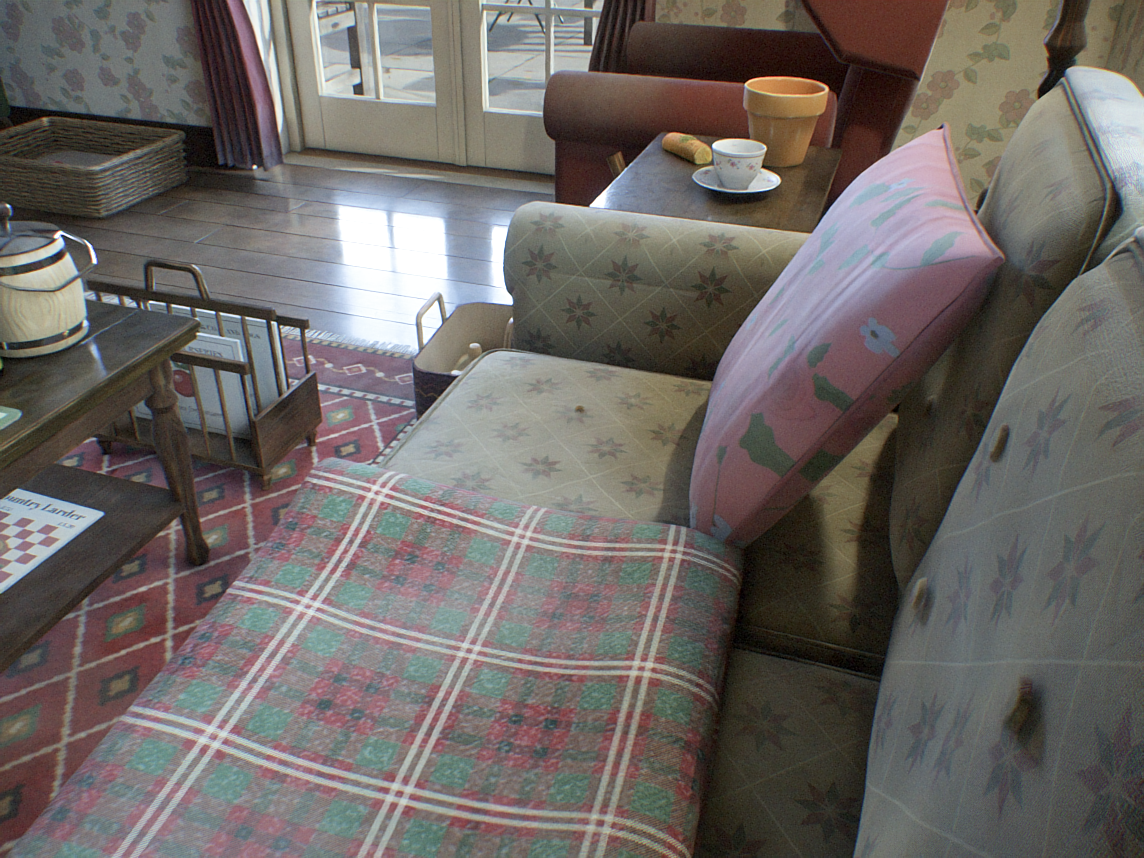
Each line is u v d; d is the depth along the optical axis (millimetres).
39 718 1353
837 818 724
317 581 877
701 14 2781
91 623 1514
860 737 787
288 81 3582
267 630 820
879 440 1174
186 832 662
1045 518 487
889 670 708
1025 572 492
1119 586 382
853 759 768
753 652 882
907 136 2764
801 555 993
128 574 1614
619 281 1332
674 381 1294
